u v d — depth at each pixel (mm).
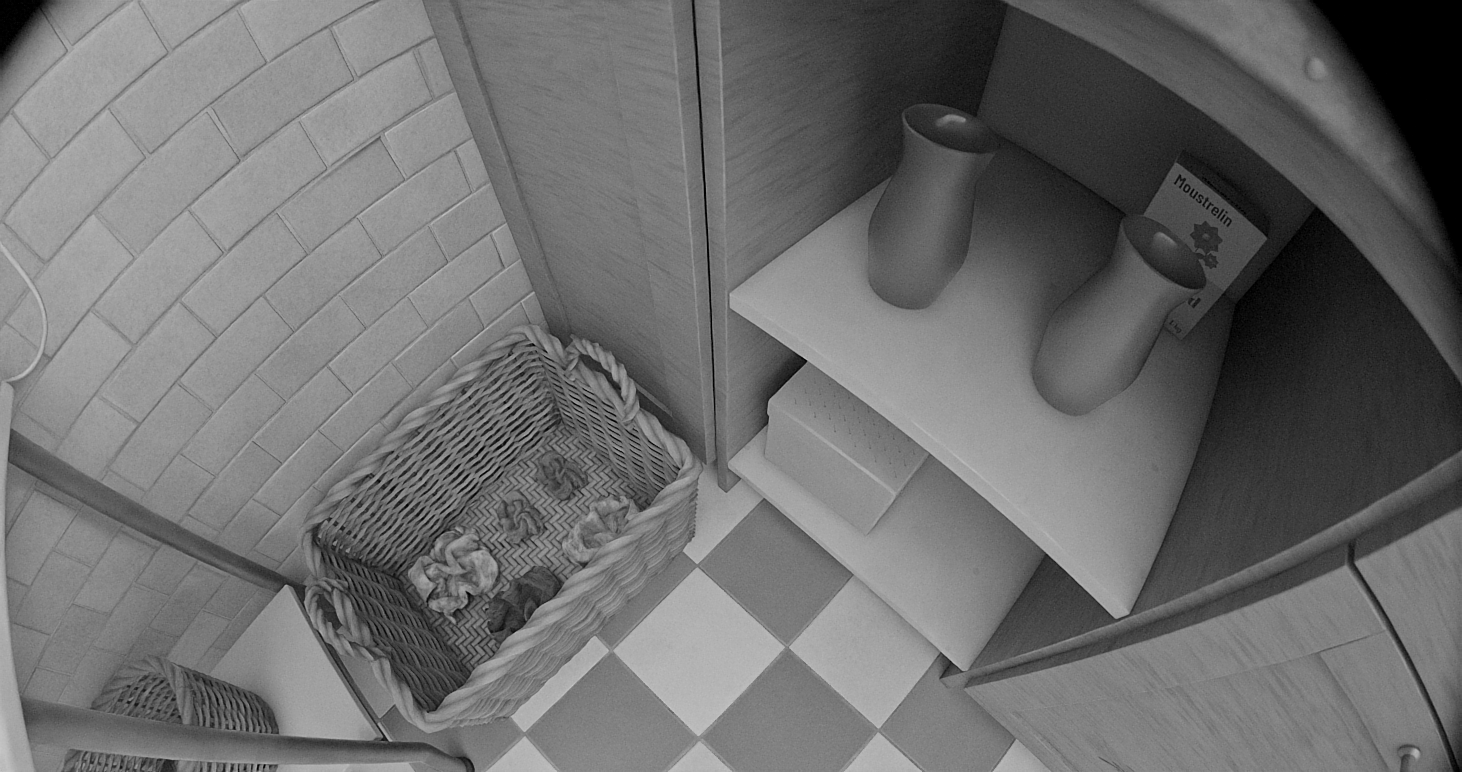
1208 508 340
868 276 509
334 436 755
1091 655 424
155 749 294
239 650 704
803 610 888
